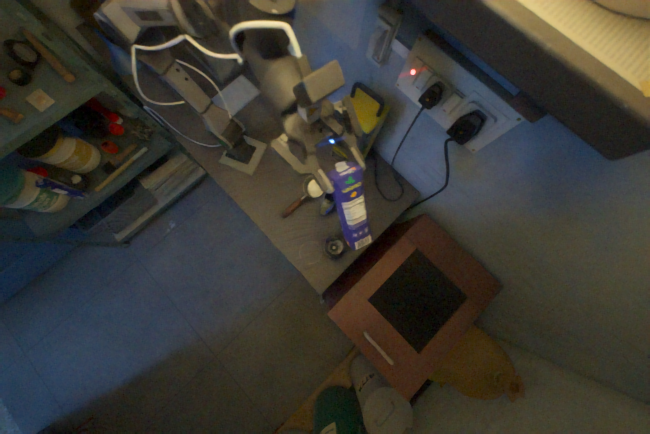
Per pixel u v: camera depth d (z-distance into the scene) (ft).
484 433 2.912
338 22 1.677
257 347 4.498
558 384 2.731
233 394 4.326
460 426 3.195
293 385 4.379
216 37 0.827
